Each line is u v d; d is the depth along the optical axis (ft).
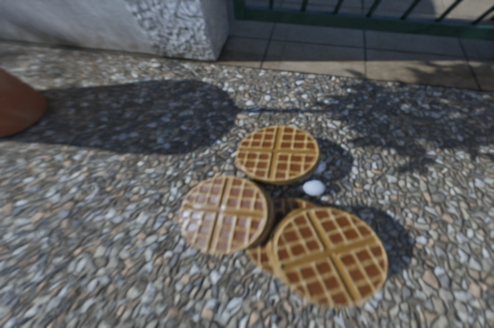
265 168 0.977
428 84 1.481
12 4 1.348
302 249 0.748
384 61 1.600
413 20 1.306
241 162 1.036
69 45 1.693
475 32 1.313
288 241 0.760
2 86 1.090
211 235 0.814
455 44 1.701
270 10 1.370
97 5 1.258
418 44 1.701
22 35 1.651
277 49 1.672
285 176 0.923
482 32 1.306
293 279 0.702
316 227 0.791
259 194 0.847
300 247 0.751
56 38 1.629
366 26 1.382
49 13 1.381
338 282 0.696
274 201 0.944
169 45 1.484
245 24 1.847
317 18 1.377
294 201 0.949
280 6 2.011
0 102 1.092
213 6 1.285
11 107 1.149
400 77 1.512
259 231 0.752
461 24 1.284
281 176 0.928
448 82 1.486
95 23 1.410
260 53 1.647
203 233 0.831
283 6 1.996
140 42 1.531
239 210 0.841
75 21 1.418
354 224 0.784
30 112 1.255
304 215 0.801
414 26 1.333
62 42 1.668
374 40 1.728
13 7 1.374
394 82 1.511
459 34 1.342
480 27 1.277
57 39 1.640
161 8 1.187
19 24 1.530
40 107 1.315
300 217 0.800
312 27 1.823
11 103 1.142
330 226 0.786
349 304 0.664
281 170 0.942
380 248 0.747
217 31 1.460
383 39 1.735
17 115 1.195
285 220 0.806
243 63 1.589
